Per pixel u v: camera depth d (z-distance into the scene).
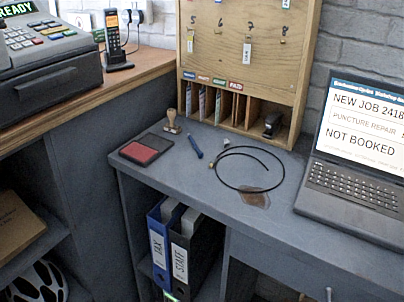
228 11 0.752
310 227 0.565
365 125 0.668
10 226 0.731
